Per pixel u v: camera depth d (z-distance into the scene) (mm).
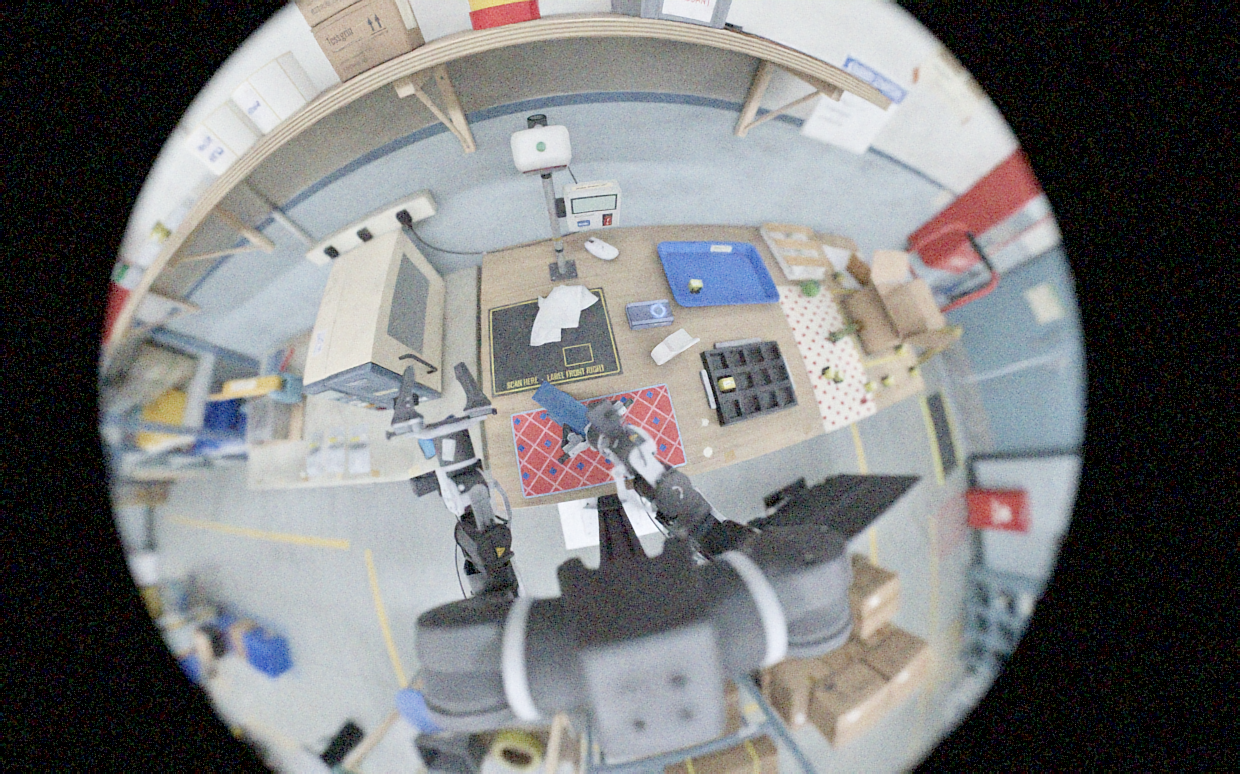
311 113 118
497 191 529
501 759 624
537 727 754
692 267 673
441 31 169
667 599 137
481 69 250
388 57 128
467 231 628
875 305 528
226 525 1108
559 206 445
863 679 526
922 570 980
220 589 909
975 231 383
